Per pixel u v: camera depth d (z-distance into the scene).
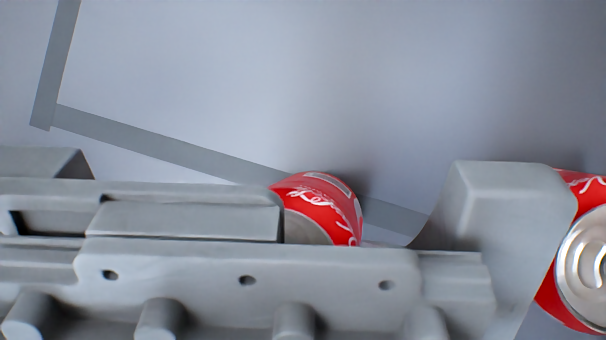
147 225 0.070
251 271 0.064
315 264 0.063
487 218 0.081
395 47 0.281
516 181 0.080
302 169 0.295
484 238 0.084
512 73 0.272
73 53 0.311
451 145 0.280
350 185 0.291
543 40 0.269
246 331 0.071
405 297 0.067
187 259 0.063
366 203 0.290
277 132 0.295
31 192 0.073
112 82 0.308
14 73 0.318
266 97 0.294
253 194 0.074
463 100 0.277
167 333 0.064
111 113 0.310
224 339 0.070
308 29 0.287
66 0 0.309
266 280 0.065
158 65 0.303
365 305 0.068
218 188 0.075
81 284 0.067
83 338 0.069
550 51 0.268
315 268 0.064
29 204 0.073
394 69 0.282
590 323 0.166
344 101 0.288
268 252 0.064
